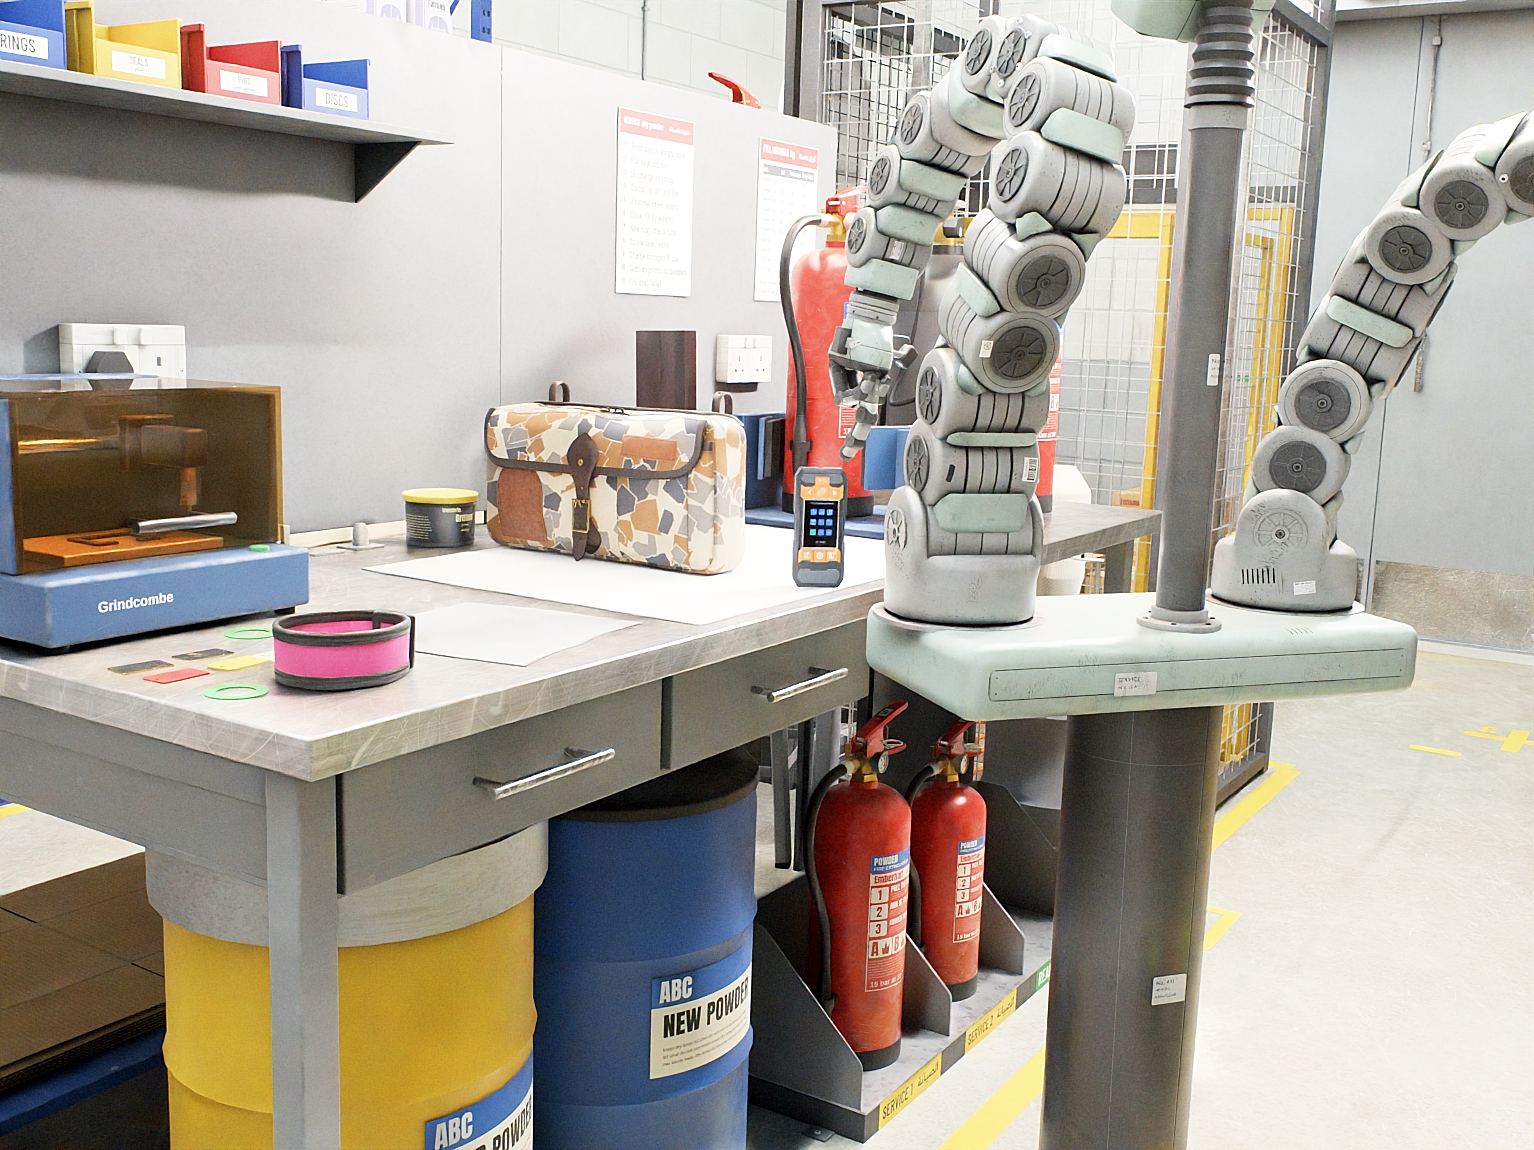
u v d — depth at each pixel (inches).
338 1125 51.18
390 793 51.75
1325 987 110.58
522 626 62.76
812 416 96.65
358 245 81.81
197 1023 58.97
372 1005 57.83
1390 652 66.16
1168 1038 66.75
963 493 62.61
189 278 73.33
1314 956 116.05
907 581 63.32
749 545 86.85
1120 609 68.07
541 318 94.68
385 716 48.41
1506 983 112.36
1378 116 234.75
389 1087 58.65
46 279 67.26
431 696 51.09
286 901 48.97
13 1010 80.79
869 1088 89.73
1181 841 65.20
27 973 85.23
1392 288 65.36
